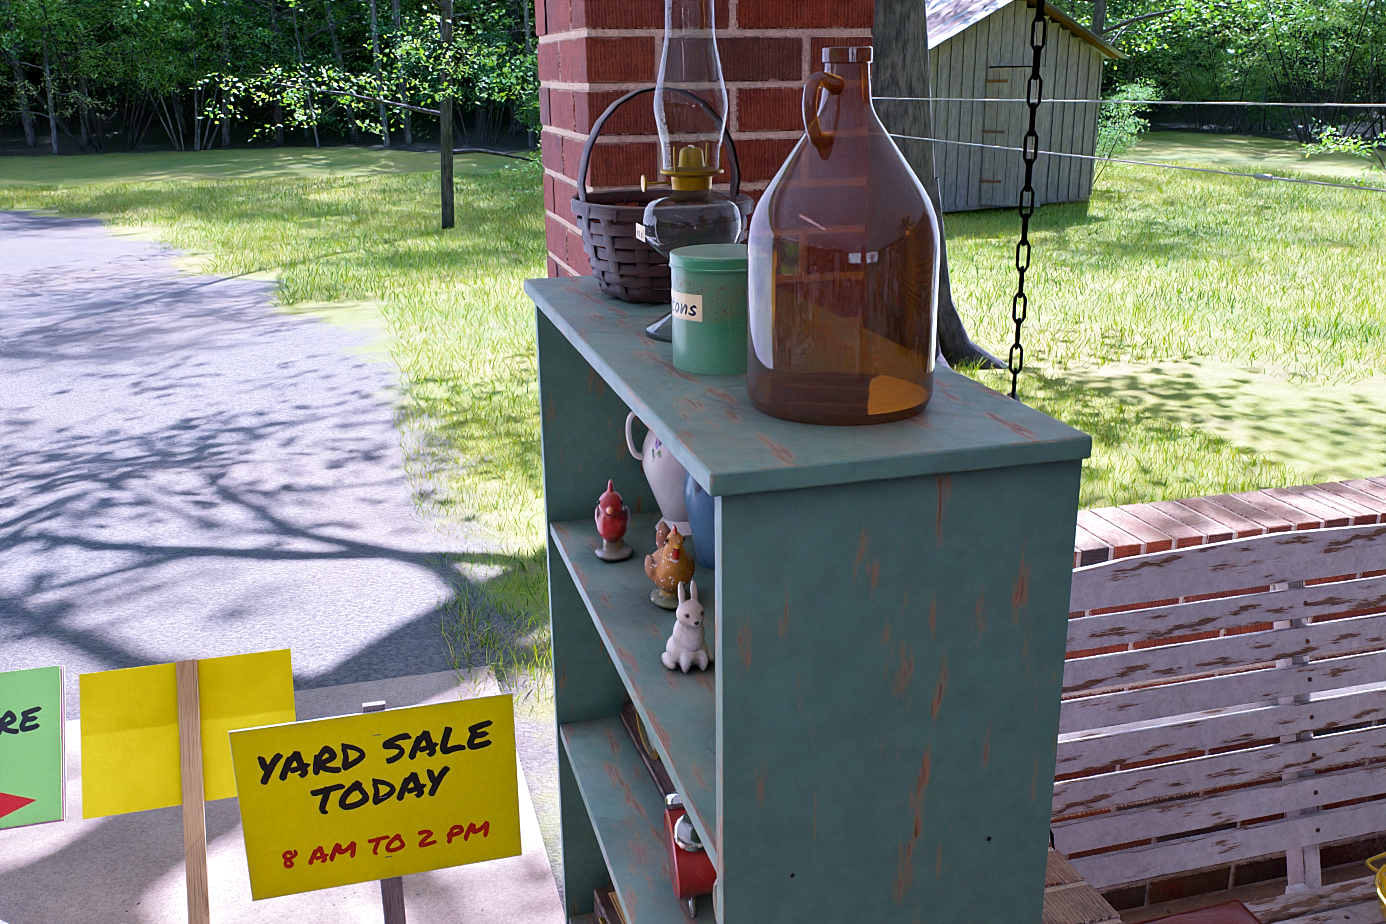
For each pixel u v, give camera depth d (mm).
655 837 1631
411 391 8010
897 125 8020
